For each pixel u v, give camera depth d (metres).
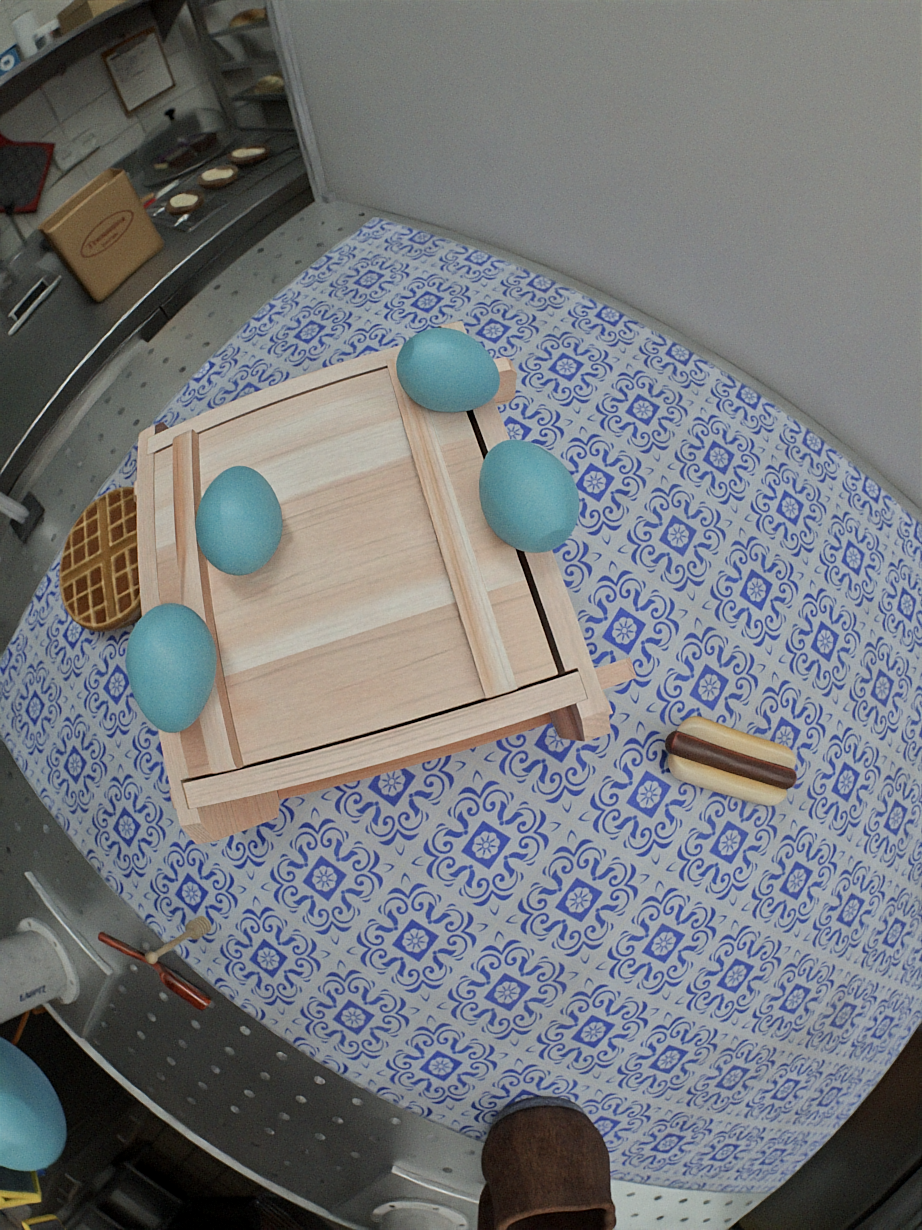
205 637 0.263
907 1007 0.361
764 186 0.337
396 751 0.293
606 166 0.419
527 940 0.411
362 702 0.300
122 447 0.539
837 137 0.237
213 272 0.709
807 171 0.291
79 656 0.468
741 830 0.438
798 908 0.414
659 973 0.400
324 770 0.289
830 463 0.547
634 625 0.490
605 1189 0.211
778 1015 0.378
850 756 0.456
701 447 0.544
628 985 0.397
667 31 0.226
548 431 0.543
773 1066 0.357
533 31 0.280
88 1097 0.472
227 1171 0.825
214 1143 0.305
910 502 0.540
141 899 0.402
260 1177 0.294
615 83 0.311
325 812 0.439
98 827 0.419
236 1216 0.431
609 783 0.451
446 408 0.323
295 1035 0.372
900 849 0.425
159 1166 0.766
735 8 0.168
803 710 0.469
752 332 0.516
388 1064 0.368
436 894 0.422
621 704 0.470
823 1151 0.443
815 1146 0.299
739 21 0.180
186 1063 0.345
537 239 0.578
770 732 0.464
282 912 0.411
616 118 0.353
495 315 0.588
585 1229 0.186
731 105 0.273
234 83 0.761
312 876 0.422
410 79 0.393
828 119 0.226
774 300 0.455
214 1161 0.837
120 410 0.559
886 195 0.255
